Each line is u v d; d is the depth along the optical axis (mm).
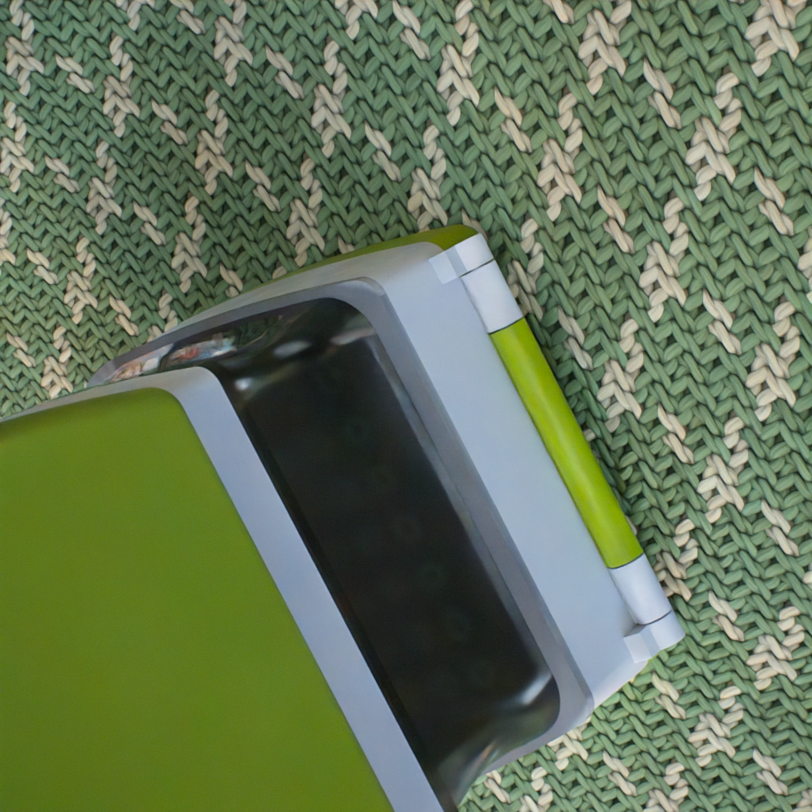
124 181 323
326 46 291
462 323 275
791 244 259
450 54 279
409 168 290
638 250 273
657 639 279
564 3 266
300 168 302
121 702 194
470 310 277
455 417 269
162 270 326
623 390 282
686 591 288
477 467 269
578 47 267
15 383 356
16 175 336
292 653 214
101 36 315
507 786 323
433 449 268
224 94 305
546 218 280
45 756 185
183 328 287
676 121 263
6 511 192
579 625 273
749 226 262
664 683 297
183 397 234
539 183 278
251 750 205
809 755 286
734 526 279
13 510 192
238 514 216
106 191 327
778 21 249
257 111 303
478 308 277
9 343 353
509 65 274
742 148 259
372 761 237
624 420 284
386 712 242
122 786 191
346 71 290
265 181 307
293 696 212
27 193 337
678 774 301
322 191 301
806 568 274
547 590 271
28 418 199
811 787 288
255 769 205
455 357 272
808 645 279
